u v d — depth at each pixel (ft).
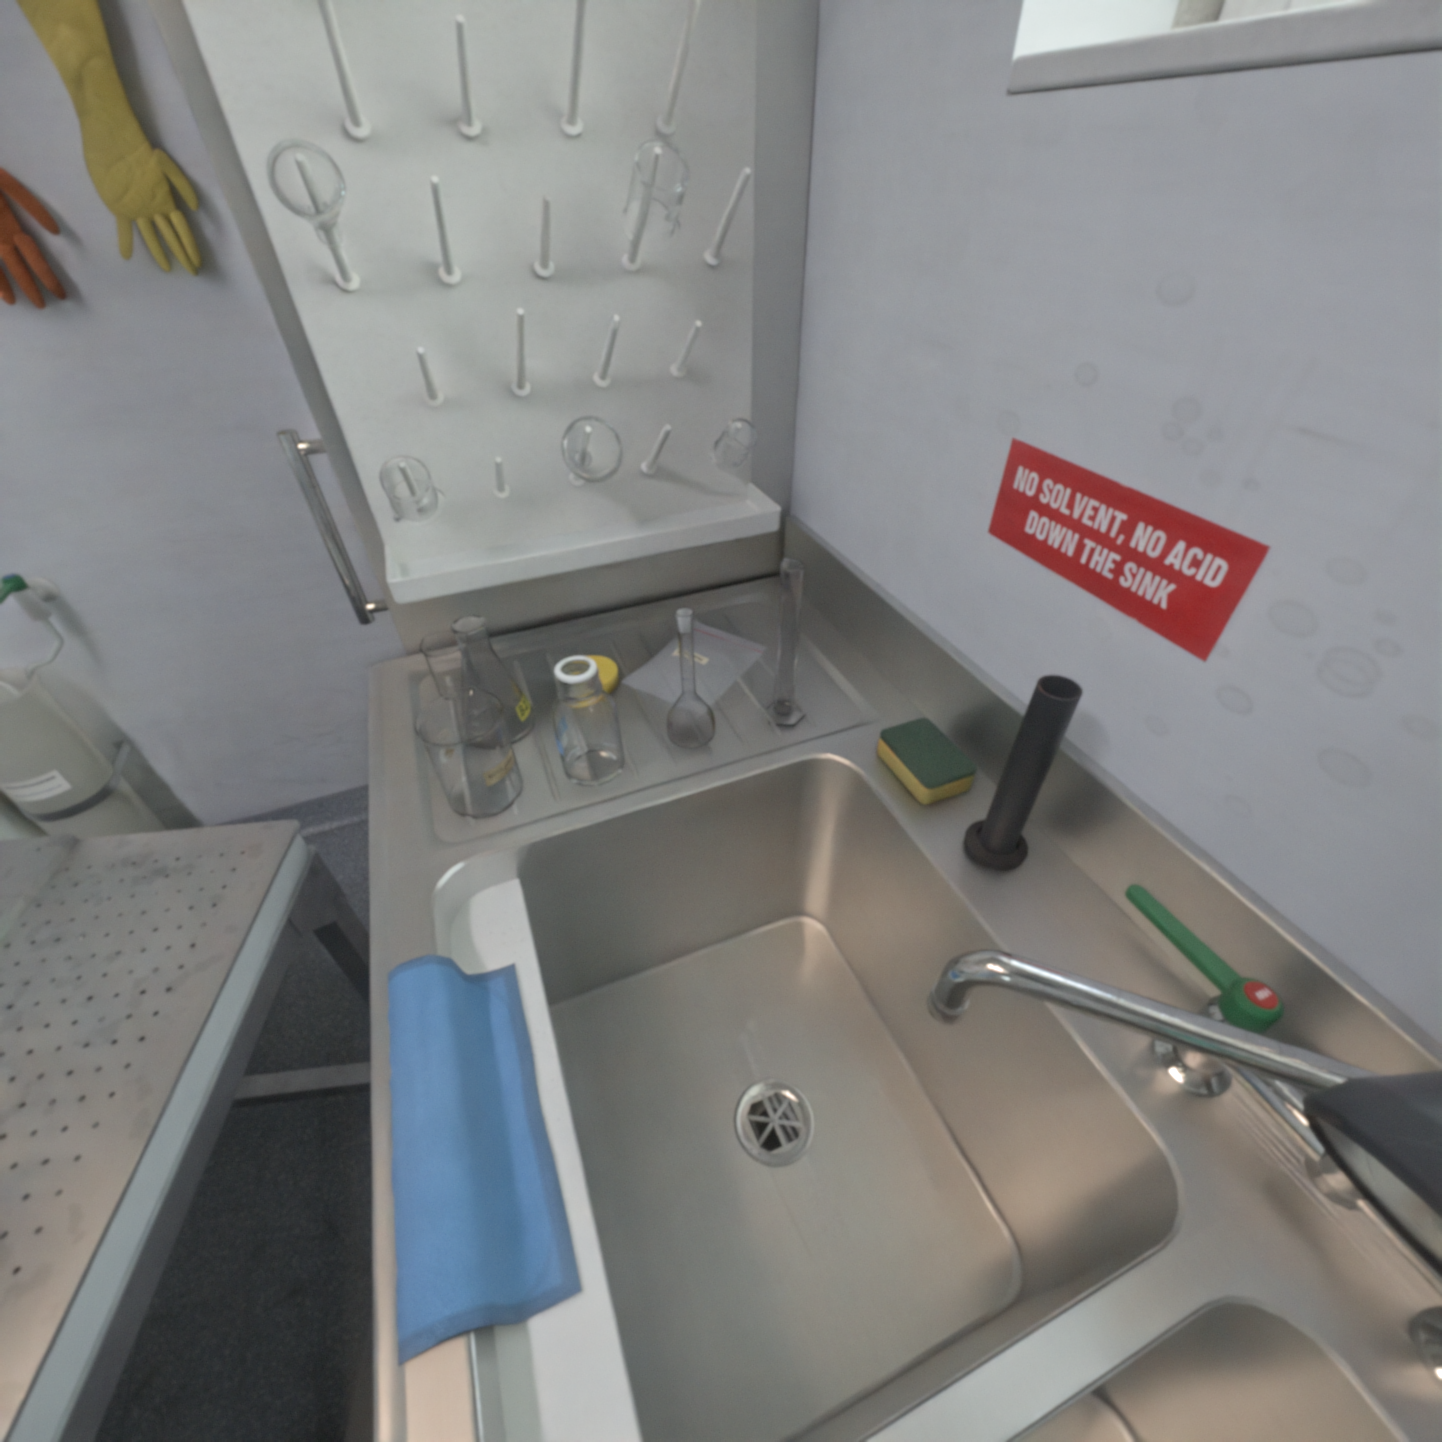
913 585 2.574
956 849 2.133
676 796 2.339
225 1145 4.155
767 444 3.092
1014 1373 1.218
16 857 2.568
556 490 2.811
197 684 4.944
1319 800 1.428
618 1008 2.772
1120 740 1.865
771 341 2.815
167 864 2.583
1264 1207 1.403
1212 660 1.564
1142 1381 1.705
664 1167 2.333
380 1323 1.280
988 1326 1.842
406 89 1.942
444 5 1.871
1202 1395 1.554
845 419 2.708
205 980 2.213
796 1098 2.493
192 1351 3.435
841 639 3.063
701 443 2.927
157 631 4.626
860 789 2.434
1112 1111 1.618
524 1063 1.794
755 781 2.446
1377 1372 1.212
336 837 6.037
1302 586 1.353
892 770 2.398
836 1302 2.052
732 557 3.396
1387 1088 0.507
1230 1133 1.509
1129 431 1.606
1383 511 1.203
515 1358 1.362
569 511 2.888
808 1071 2.570
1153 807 1.822
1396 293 1.113
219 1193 3.961
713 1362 1.955
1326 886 1.460
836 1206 2.239
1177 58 1.304
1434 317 1.079
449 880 2.102
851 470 2.764
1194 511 1.513
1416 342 1.106
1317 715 1.389
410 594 2.508
